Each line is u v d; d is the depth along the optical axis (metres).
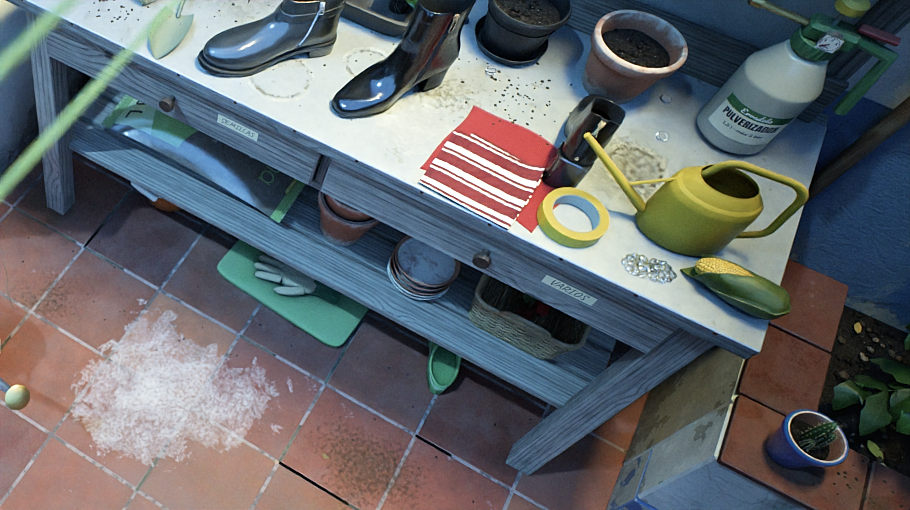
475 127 1.557
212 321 2.264
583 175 1.437
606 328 1.507
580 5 1.652
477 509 2.010
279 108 1.576
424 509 2.008
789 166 1.521
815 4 1.472
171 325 2.255
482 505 2.015
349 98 1.547
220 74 1.607
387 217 1.619
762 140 1.484
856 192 1.672
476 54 1.656
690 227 1.361
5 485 2.024
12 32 2.168
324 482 2.039
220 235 2.408
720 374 1.820
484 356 1.911
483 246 1.530
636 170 1.511
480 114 1.573
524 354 1.915
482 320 1.912
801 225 1.789
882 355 1.801
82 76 2.651
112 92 2.311
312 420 2.121
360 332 2.251
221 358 2.206
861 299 1.837
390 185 1.520
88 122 2.269
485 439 2.101
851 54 1.462
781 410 1.672
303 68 1.630
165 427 2.106
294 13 1.554
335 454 2.076
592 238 1.402
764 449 1.629
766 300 1.314
